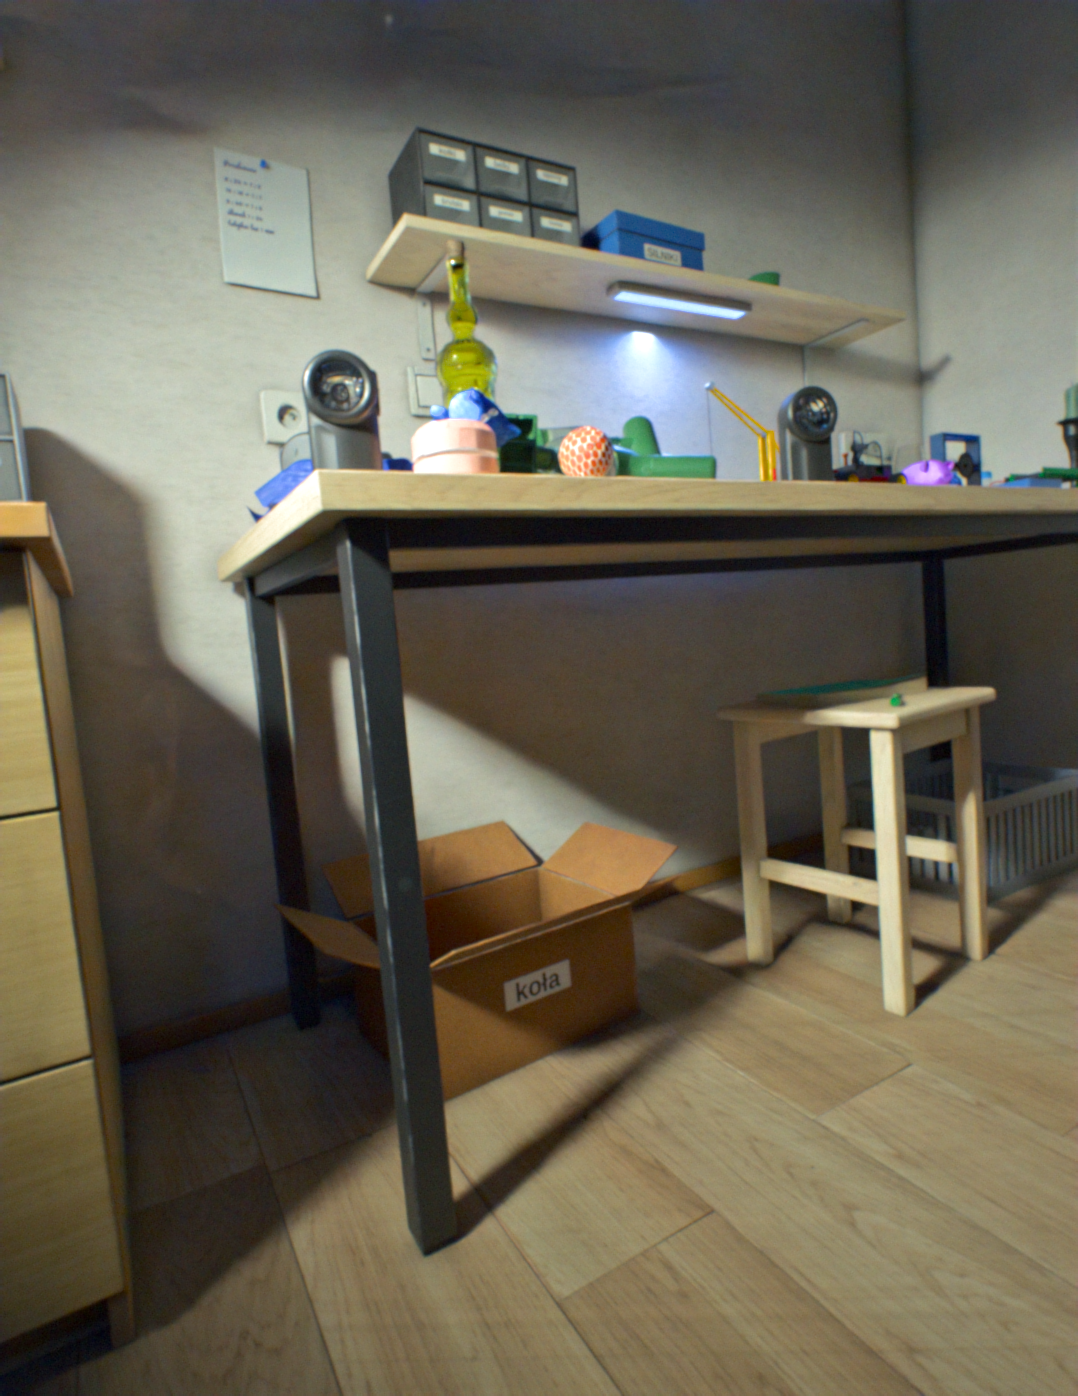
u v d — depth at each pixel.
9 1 1.096
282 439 1.281
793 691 1.302
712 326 1.707
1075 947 1.309
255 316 1.269
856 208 1.966
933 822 1.906
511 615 1.515
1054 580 1.876
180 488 1.221
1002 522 1.225
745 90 1.774
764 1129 0.919
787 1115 0.941
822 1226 0.768
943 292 2.030
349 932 1.131
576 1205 0.824
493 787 1.506
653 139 1.651
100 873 1.182
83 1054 0.662
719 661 1.783
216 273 1.238
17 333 1.112
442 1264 0.762
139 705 1.201
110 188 1.163
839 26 1.918
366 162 1.351
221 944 1.270
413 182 1.259
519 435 0.880
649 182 1.649
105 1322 0.721
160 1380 0.665
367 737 0.727
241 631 1.272
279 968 1.316
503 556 1.211
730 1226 0.778
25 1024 0.641
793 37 1.843
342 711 1.357
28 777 0.638
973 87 1.909
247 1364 0.673
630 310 1.580
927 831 1.591
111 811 1.186
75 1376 0.675
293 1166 0.926
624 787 1.660
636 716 1.671
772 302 1.602
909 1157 0.852
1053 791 1.627
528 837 1.548
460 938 1.323
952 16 1.933
